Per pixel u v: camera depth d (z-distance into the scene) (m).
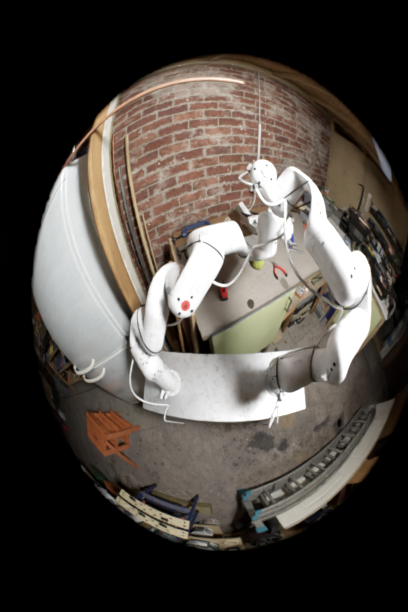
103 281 0.568
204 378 0.770
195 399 0.712
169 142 0.658
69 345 0.401
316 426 1.174
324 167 1.288
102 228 0.364
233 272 0.931
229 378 0.772
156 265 1.192
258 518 0.366
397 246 0.480
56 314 0.259
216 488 0.892
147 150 0.611
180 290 0.365
